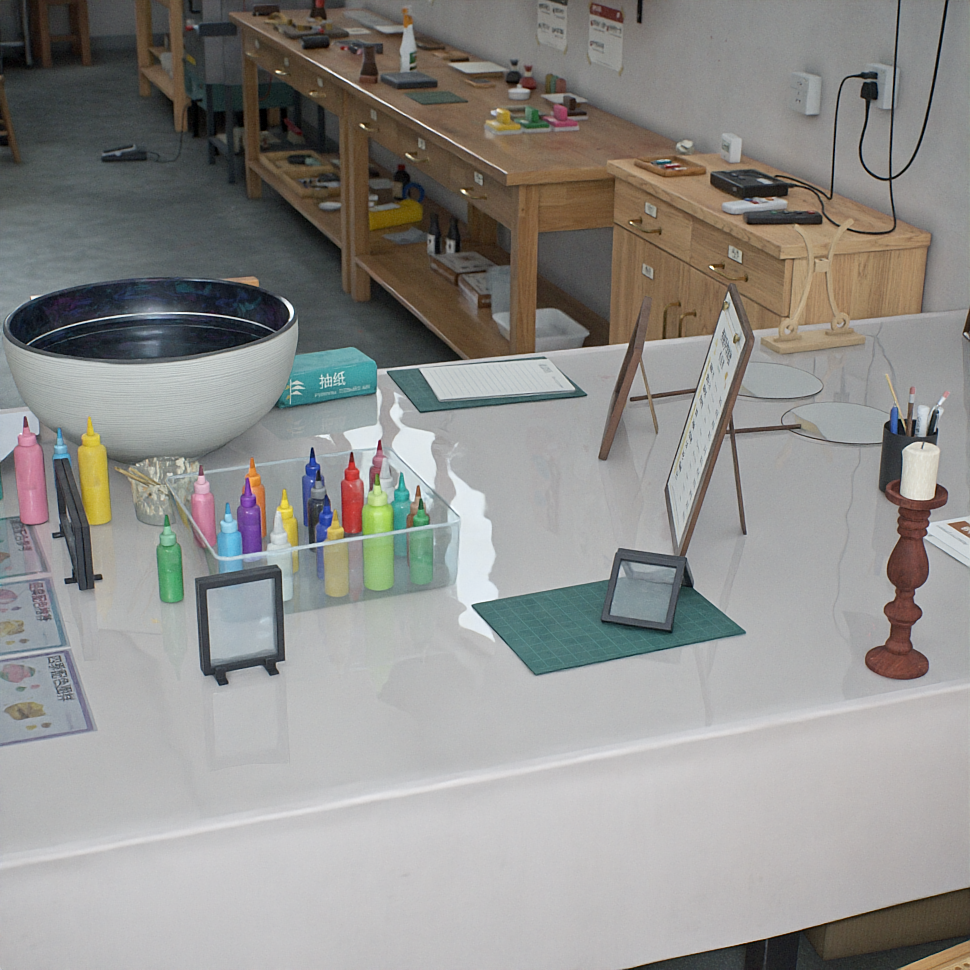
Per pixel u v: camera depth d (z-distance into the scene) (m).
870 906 2.111
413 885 1.859
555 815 1.890
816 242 3.605
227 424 2.549
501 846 1.880
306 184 7.073
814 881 2.062
